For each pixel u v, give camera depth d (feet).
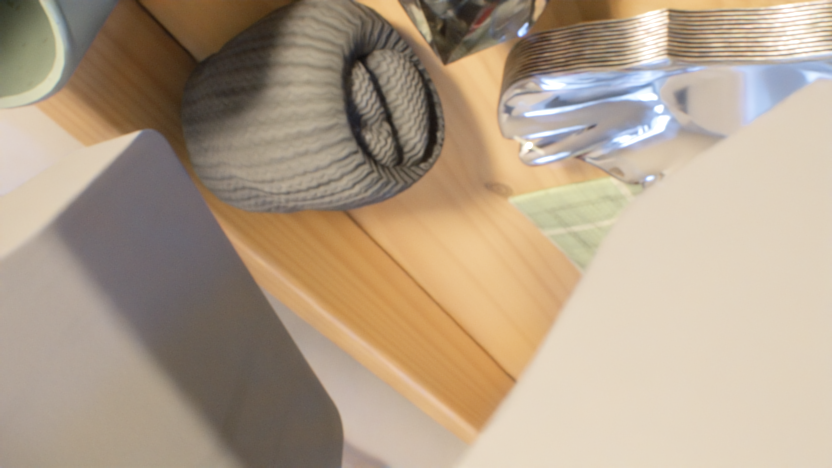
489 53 0.980
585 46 0.798
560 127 0.909
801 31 0.687
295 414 0.427
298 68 0.801
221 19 1.006
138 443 0.325
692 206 0.189
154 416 0.331
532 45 0.839
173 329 0.346
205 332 0.368
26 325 0.284
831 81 0.227
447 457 1.848
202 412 0.353
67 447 0.300
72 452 0.302
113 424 0.316
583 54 0.793
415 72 0.889
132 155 0.343
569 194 1.193
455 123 1.107
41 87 0.606
